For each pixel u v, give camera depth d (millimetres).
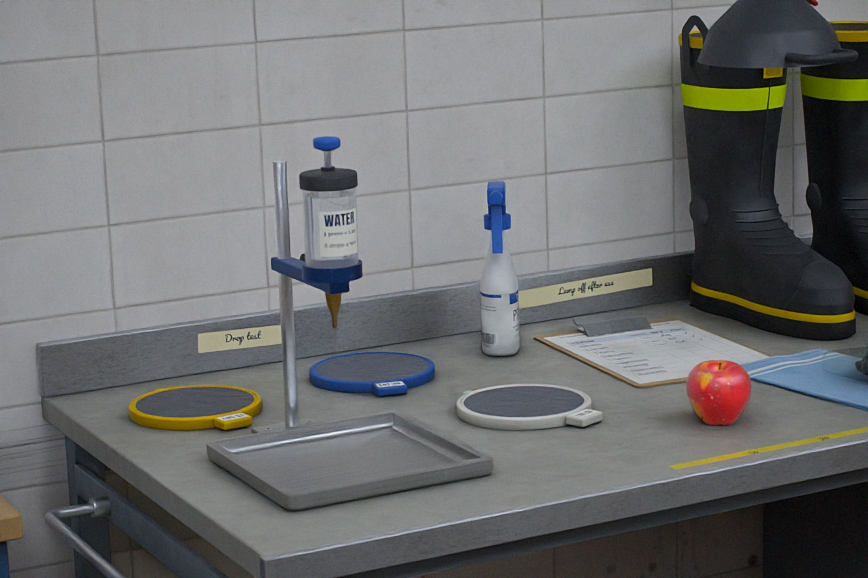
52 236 2730
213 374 2830
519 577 3154
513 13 2988
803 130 3257
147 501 2855
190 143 2796
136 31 2735
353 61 2885
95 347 2759
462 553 2258
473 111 2984
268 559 2104
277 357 2883
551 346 2912
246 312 2875
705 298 3084
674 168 3160
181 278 2822
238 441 2450
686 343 2892
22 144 2690
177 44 2764
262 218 2863
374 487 2276
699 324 3020
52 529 2798
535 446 2450
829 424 2497
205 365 2836
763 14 2530
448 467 2315
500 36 2984
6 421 2743
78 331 2768
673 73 3130
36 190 2710
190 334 2818
